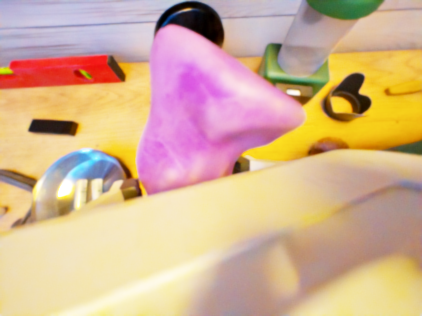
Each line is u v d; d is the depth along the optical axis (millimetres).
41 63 298
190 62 58
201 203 56
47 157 303
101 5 254
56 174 266
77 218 53
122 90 340
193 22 233
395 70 339
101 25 284
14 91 345
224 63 55
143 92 337
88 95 338
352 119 299
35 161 302
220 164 93
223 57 57
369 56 350
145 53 342
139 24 284
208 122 65
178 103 72
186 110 72
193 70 58
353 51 356
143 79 346
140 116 322
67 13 264
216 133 68
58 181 272
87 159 283
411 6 272
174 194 63
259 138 83
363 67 343
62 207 267
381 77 335
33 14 263
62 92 342
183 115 75
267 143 89
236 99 55
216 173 95
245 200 55
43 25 280
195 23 234
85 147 307
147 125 89
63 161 263
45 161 301
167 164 90
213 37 262
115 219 51
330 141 257
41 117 327
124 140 309
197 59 56
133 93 337
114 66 307
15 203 282
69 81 333
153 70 71
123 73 338
